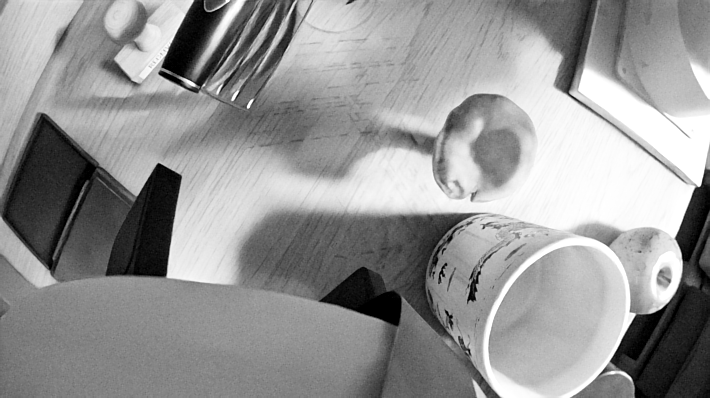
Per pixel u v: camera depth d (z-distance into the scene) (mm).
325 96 292
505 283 188
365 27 291
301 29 287
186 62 167
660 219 332
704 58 224
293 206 295
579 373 209
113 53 271
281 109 289
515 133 216
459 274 241
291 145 292
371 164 299
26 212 268
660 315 1349
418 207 304
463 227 290
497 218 279
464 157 226
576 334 238
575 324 245
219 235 291
